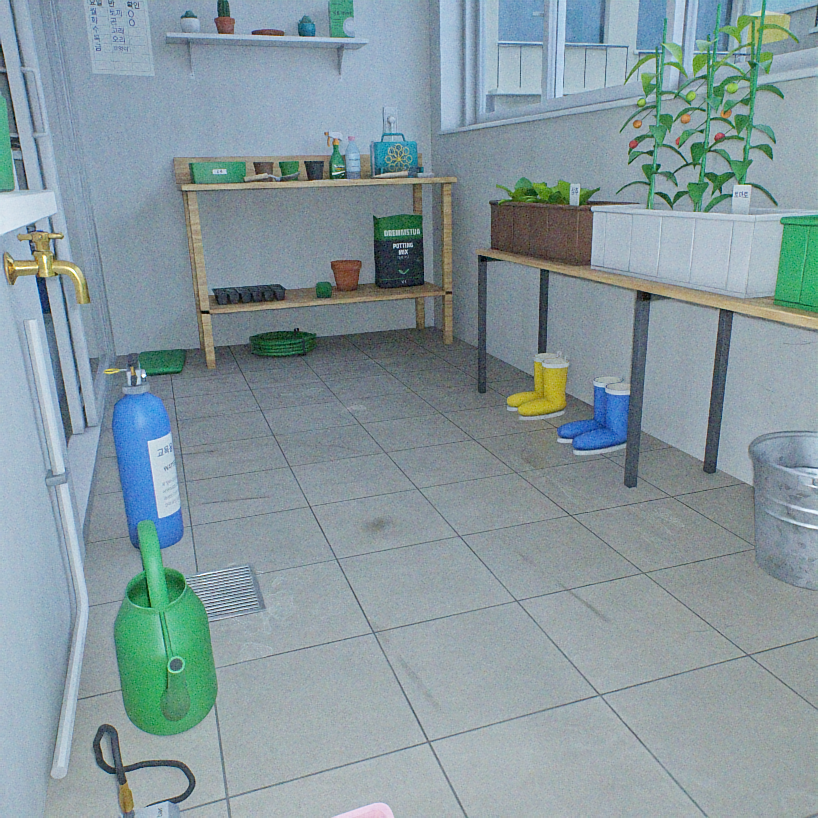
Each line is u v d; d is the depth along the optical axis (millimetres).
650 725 1154
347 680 1273
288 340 3528
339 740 1140
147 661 1119
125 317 3639
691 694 1219
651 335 2327
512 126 3019
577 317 2727
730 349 2011
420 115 3825
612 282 1956
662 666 1288
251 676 1291
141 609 1134
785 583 1532
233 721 1186
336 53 3610
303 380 3142
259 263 3773
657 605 1466
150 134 3449
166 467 1704
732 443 2048
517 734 1142
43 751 1070
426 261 4059
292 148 3667
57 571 1352
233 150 3583
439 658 1324
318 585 1569
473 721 1171
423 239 4018
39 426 1360
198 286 3248
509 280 3215
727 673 1267
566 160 2668
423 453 2289
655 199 2229
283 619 1453
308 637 1394
